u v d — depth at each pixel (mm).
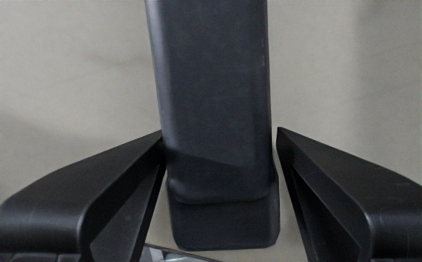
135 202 118
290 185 127
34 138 159
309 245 109
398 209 72
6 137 159
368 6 138
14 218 72
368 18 139
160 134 131
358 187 82
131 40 145
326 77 147
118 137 158
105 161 100
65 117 156
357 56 144
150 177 125
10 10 143
